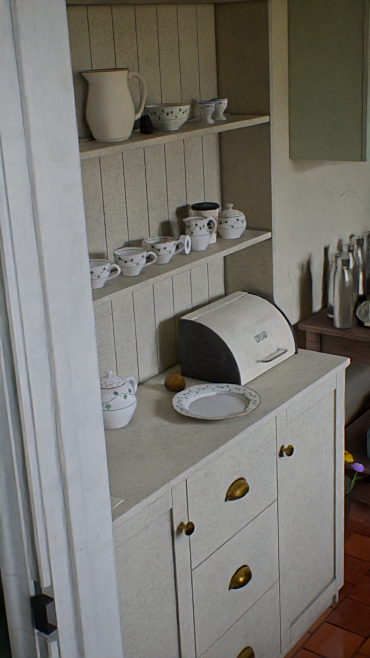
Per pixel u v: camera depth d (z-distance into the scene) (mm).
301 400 2476
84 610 1511
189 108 2299
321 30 2917
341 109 2954
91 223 2280
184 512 2075
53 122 1296
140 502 1907
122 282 2203
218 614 2278
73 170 1345
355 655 2703
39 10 1243
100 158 2270
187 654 2183
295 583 2642
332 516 2788
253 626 2446
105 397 2225
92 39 2182
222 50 2593
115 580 1591
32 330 1326
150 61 2372
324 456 2673
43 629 1469
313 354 2711
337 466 2742
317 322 3313
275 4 2908
